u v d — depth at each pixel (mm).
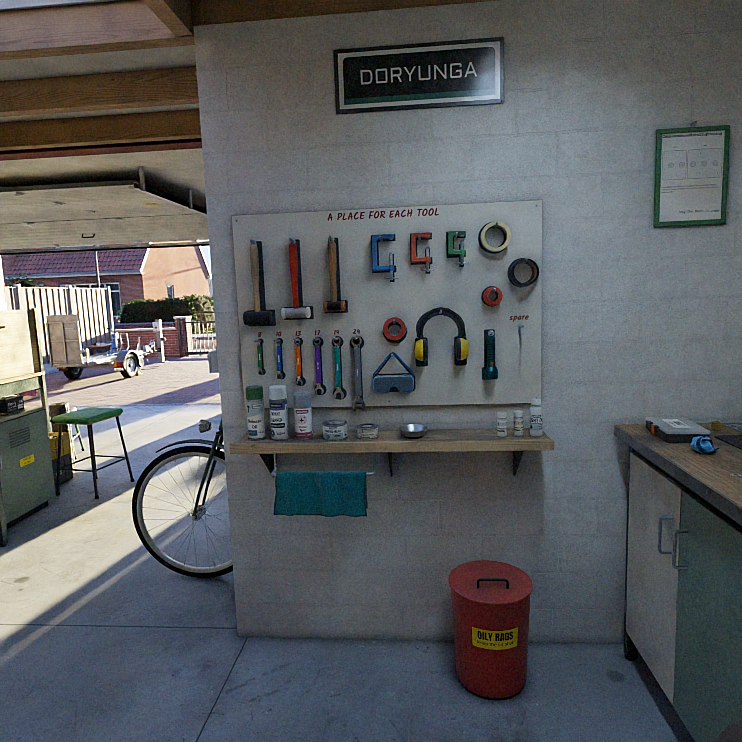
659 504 1709
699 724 1494
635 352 1992
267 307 2063
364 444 1903
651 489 1765
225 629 2332
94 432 6035
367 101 1949
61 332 9377
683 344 1974
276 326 2070
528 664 2045
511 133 1929
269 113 1989
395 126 1959
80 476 4497
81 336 12778
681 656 1588
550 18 1870
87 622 2421
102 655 2190
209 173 2036
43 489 3741
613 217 1937
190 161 4462
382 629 2217
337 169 1995
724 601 1354
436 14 1899
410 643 2193
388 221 1984
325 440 1987
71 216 6105
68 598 2626
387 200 1995
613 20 1855
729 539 1325
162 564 2775
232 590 2644
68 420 3953
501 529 2121
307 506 1900
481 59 1900
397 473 2126
